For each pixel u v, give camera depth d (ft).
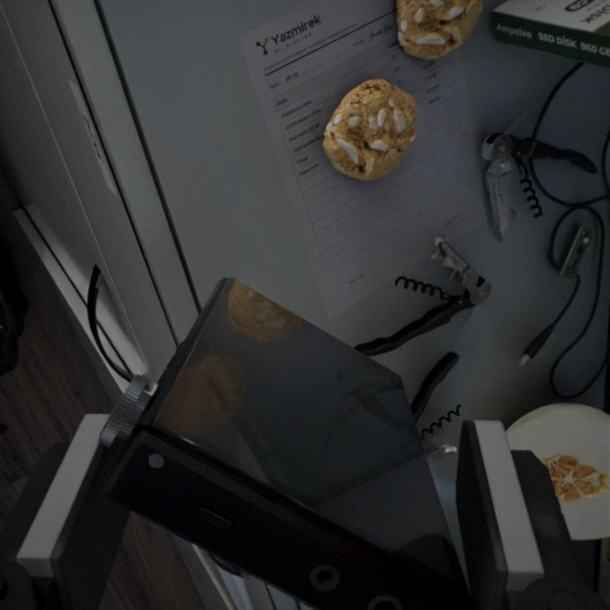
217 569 3.042
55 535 0.385
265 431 0.460
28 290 4.807
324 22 1.442
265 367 0.563
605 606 0.336
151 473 0.392
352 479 0.468
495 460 0.425
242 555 0.402
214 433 0.420
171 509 0.397
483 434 0.445
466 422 0.455
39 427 5.282
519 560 0.364
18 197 4.523
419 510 0.483
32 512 0.417
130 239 1.584
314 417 0.527
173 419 0.408
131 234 1.546
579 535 2.292
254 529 0.398
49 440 5.370
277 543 0.400
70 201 2.226
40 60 1.585
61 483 0.417
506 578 0.361
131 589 6.424
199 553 4.215
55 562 0.373
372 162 1.549
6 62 2.105
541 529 0.398
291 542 0.400
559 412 2.113
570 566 0.376
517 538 0.376
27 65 1.780
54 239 3.410
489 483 0.409
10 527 0.408
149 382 2.523
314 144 1.550
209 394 0.463
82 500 0.406
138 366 2.610
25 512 0.417
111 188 1.508
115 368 2.498
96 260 2.308
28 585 0.354
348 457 0.496
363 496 0.455
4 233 4.573
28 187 3.404
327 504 0.419
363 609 0.408
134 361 2.655
